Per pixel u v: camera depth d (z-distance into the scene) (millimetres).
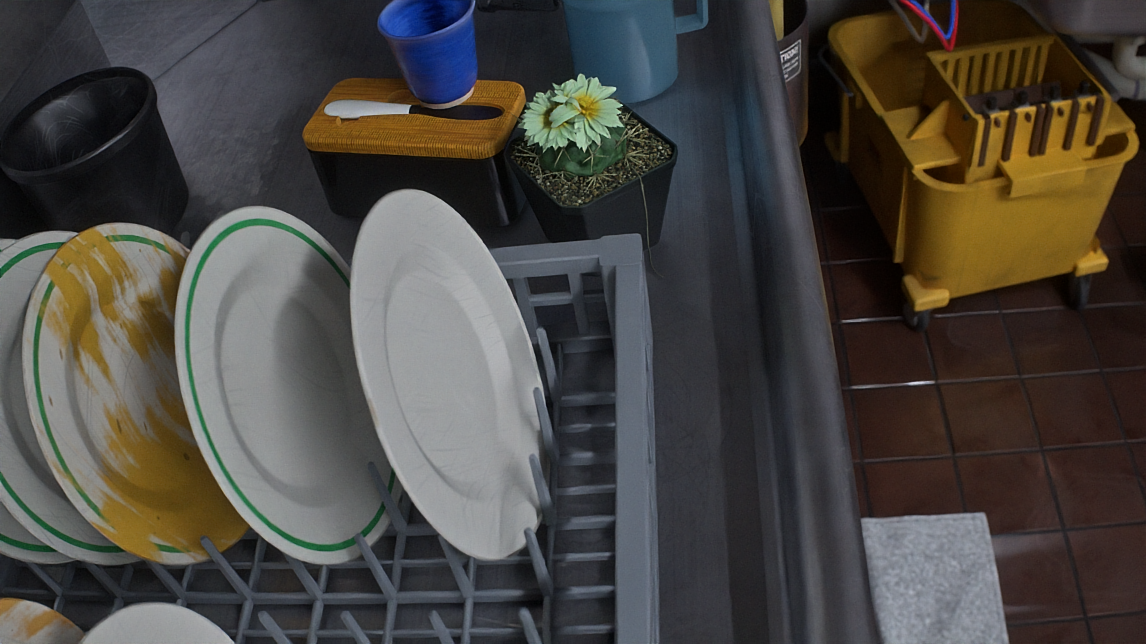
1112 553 1485
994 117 1502
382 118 872
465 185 858
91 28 1068
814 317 684
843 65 1825
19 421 595
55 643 562
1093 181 1586
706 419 721
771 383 715
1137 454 1597
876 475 1659
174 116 1106
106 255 630
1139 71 1621
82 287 604
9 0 985
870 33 1927
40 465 600
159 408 653
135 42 1129
